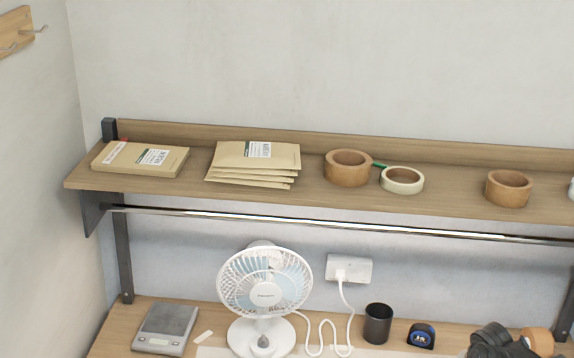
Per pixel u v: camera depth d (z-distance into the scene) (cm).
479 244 156.4
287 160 128.4
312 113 142.0
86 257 158.9
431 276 163.1
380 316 164.7
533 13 125.8
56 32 130.3
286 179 128.4
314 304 172.0
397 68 134.5
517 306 165.6
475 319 169.4
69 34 137.0
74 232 149.4
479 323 170.0
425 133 141.9
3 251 115.2
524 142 140.7
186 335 158.6
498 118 138.3
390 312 161.2
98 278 169.4
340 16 129.8
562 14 125.4
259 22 132.1
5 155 113.0
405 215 154.0
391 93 137.6
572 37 127.6
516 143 141.1
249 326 160.9
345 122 142.4
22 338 126.0
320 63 135.6
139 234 165.0
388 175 134.0
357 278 161.3
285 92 139.9
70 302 150.4
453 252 158.4
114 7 133.4
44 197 131.0
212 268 168.7
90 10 134.2
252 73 138.3
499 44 129.7
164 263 169.4
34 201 126.4
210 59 137.5
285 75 137.8
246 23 132.5
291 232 160.0
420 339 158.9
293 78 138.0
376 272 164.1
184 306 168.3
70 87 139.9
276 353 154.7
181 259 168.1
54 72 130.9
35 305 130.9
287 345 157.3
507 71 132.6
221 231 161.9
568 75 131.8
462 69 133.3
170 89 142.2
